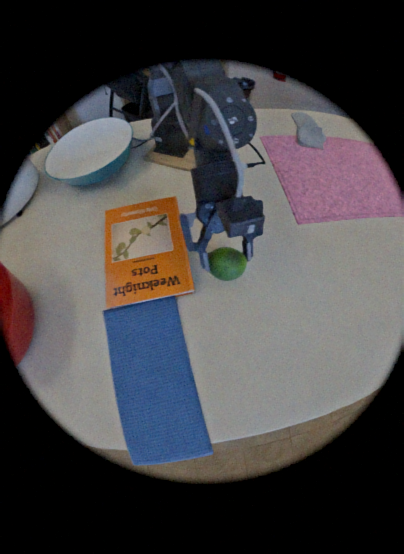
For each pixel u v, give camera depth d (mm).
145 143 529
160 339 337
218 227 295
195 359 330
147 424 289
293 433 989
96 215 440
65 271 391
